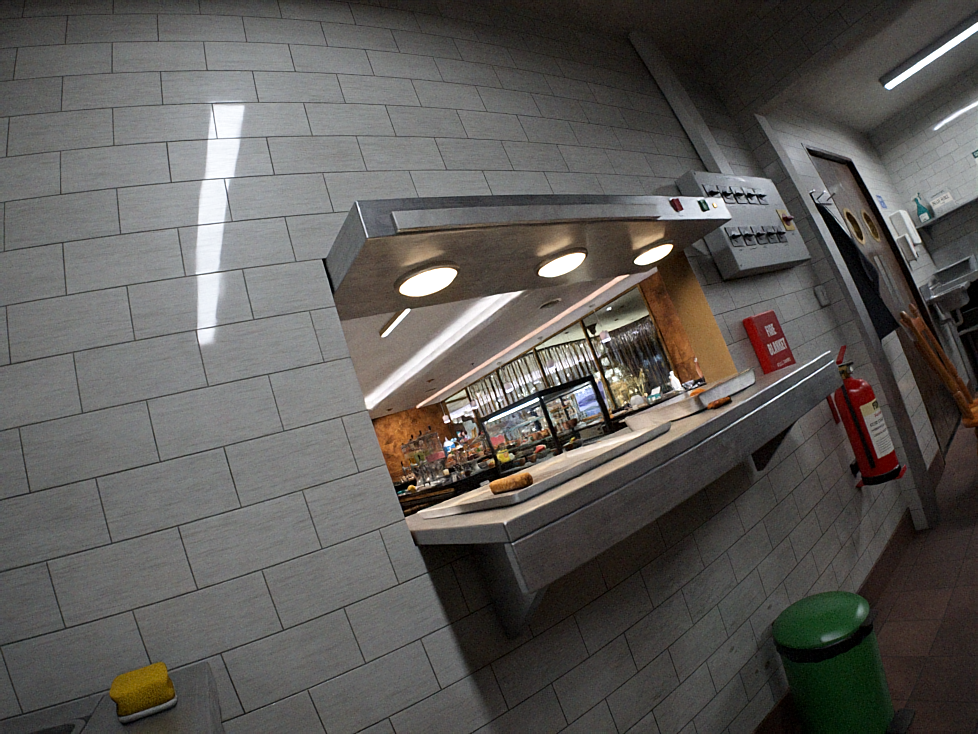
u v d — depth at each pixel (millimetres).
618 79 1777
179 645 614
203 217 858
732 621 1126
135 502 657
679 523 1148
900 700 982
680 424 993
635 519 708
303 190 979
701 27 2021
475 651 820
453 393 11031
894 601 1430
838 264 1996
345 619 743
